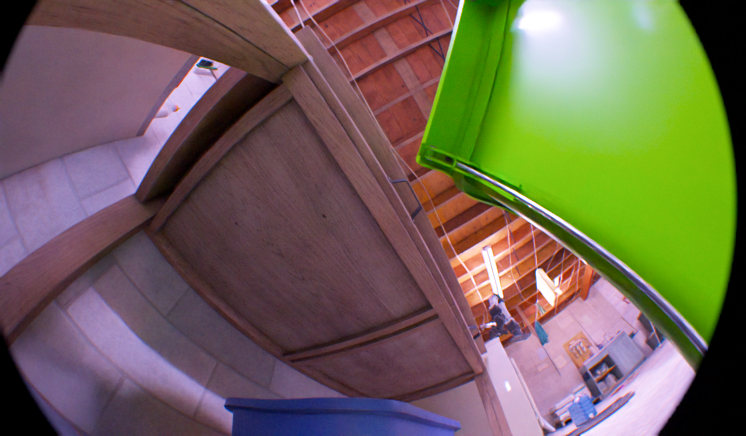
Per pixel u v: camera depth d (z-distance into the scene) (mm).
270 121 352
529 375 2689
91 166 305
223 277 495
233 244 452
